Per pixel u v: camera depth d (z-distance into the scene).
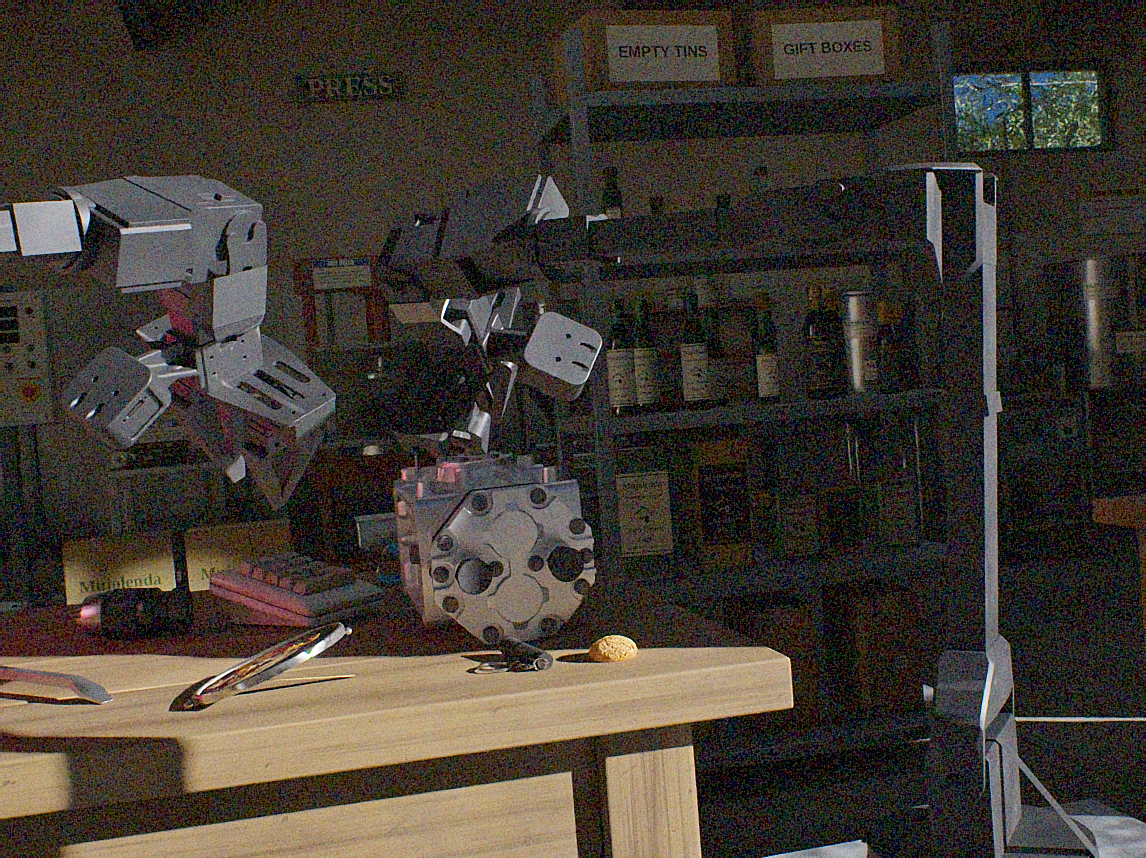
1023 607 5.184
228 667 1.143
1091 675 4.064
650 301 6.495
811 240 0.753
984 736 0.691
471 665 1.076
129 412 0.778
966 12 6.985
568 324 0.917
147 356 0.793
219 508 6.186
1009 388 6.528
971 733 0.691
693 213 0.771
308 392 0.834
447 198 6.397
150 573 2.923
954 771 0.696
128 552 2.910
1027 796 3.030
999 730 0.741
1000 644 0.740
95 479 6.060
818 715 3.303
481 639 1.146
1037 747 3.388
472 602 1.135
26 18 5.956
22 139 5.960
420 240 0.856
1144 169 7.244
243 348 0.837
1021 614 5.054
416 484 1.300
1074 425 6.179
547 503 1.151
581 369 0.907
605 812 1.028
